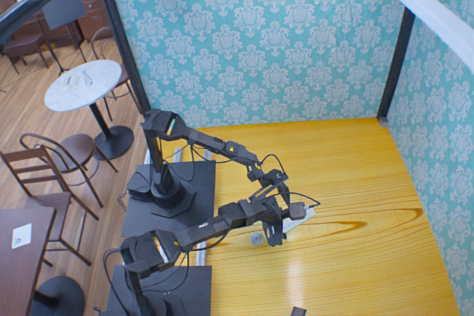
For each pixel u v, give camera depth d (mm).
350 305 917
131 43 1195
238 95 1417
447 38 250
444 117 948
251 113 1502
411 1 304
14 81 4157
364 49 1218
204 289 976
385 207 1156
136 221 1182
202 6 1087
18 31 4410
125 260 631
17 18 543
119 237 2180
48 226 1415
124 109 3249
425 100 1068
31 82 4026
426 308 862
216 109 1480
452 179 919
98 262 2046
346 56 1249
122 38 1134
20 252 1313
